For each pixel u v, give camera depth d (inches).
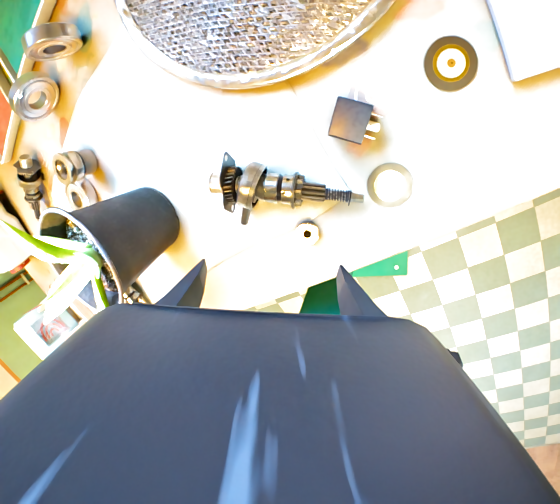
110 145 10.85
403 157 7.14
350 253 9.56
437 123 6.25
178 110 8.87
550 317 36.35
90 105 10.03
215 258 12.19
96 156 11.54
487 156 6.10
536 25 3.68
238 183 8.42
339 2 5.30
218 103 8.25
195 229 11.69
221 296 13.53
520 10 3.67
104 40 8.13
